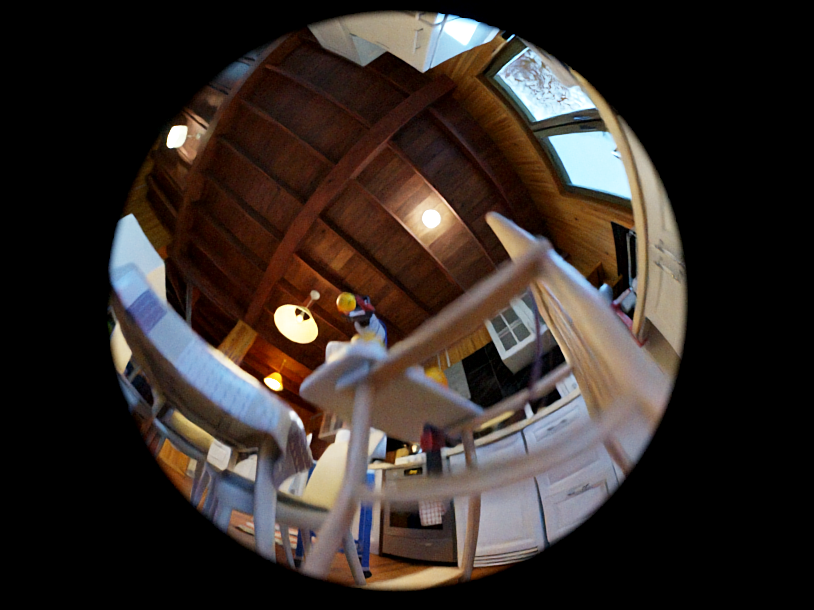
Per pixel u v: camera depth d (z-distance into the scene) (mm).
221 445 1307
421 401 373
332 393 365
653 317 315
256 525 148
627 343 68
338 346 830
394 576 289
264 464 297
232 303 2531
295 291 2444
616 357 72
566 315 239
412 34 255
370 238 2145
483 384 1830
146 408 346
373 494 138
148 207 1350
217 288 2401
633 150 120
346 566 360
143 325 182
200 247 1926
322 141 1533
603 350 86
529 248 191
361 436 223
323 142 1541
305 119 1364
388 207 1955
